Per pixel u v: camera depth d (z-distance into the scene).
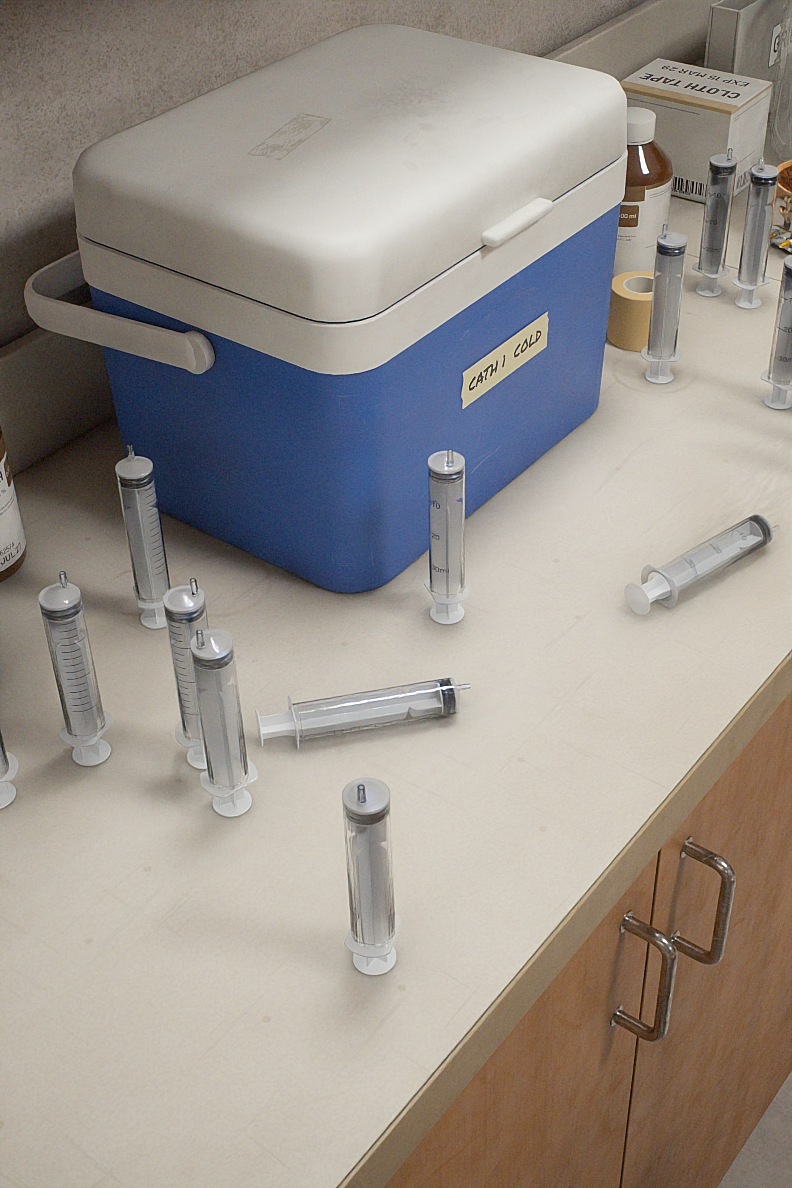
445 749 0.961
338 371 0.960
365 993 0.818
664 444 1.224
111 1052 0.794
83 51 1.136
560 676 1.011
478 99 1.085
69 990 0.825
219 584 1.096
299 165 1.003
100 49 1.148
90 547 1.134
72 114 1.149
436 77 1.119
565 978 0.951
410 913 0.860
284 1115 0.763
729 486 1.177
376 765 0.951
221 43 1.247
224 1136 0.755
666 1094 1.275
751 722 1.003
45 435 1.219
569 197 1.083
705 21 1.860
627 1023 1.061
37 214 1.157
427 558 1.115
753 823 1.182
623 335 1.335
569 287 1.137
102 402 1.257
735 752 0.999
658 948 0.994
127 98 1.187
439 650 1.035
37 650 1.044
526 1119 0.992
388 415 1.002
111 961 0.839
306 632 1.053
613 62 1.719
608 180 1.120
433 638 1.045
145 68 1.191
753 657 1.022
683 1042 1.257
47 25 1.102
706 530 1.133
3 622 1.068
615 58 1.720
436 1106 0.793
